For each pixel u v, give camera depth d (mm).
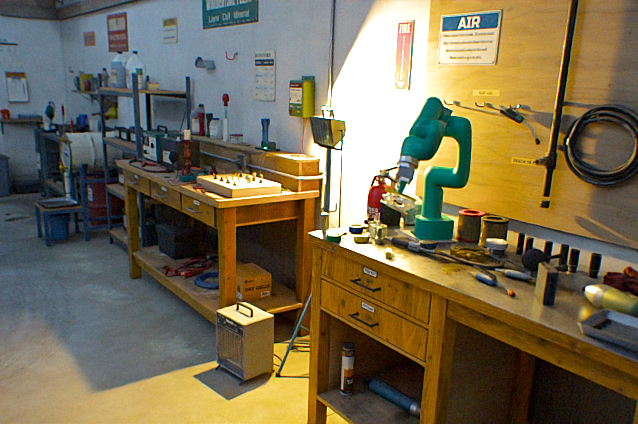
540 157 2097
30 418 2544
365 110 2862
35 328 3439
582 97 1939
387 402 2436
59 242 5204
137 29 5213
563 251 1962
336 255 2217
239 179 3191
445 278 1824
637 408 1342
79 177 5289
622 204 1880
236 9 3735
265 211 3150
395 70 2651
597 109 1903
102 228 5330
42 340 3288
